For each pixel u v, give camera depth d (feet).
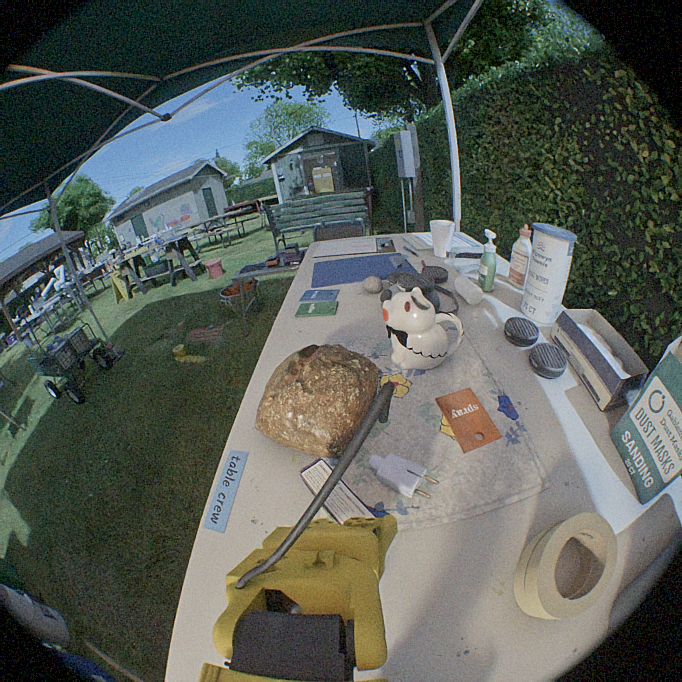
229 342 6.462
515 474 0.699
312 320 1.885
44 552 1.374
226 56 2.296
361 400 0.976
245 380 5.004
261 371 1.499
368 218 9.578
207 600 0.490
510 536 0.522
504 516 0.593
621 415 0.634
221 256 15.407
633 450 0.413
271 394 1.014
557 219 2.150
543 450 0.732
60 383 6.072
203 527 0.748
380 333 1.618
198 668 0.219
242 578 0.209
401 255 2.573
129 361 6.403
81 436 3.972
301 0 1.243
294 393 0.943
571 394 0.882
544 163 1.948
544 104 1.394
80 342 5.138
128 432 4.025
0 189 1.642
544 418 0.848
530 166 2.373
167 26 1.082
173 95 2.715
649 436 0.333
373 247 3.145
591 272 1.791
